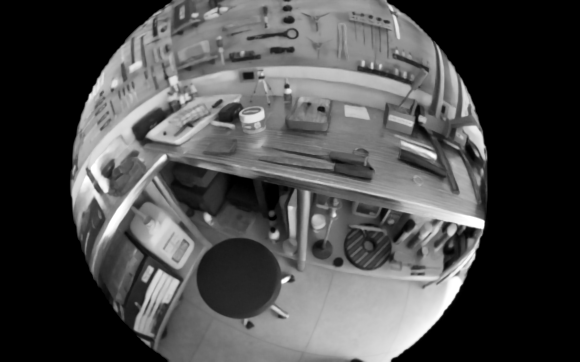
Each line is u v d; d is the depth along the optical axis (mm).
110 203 432
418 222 786
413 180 386
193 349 628
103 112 492
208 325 802
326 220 1051
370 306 812
